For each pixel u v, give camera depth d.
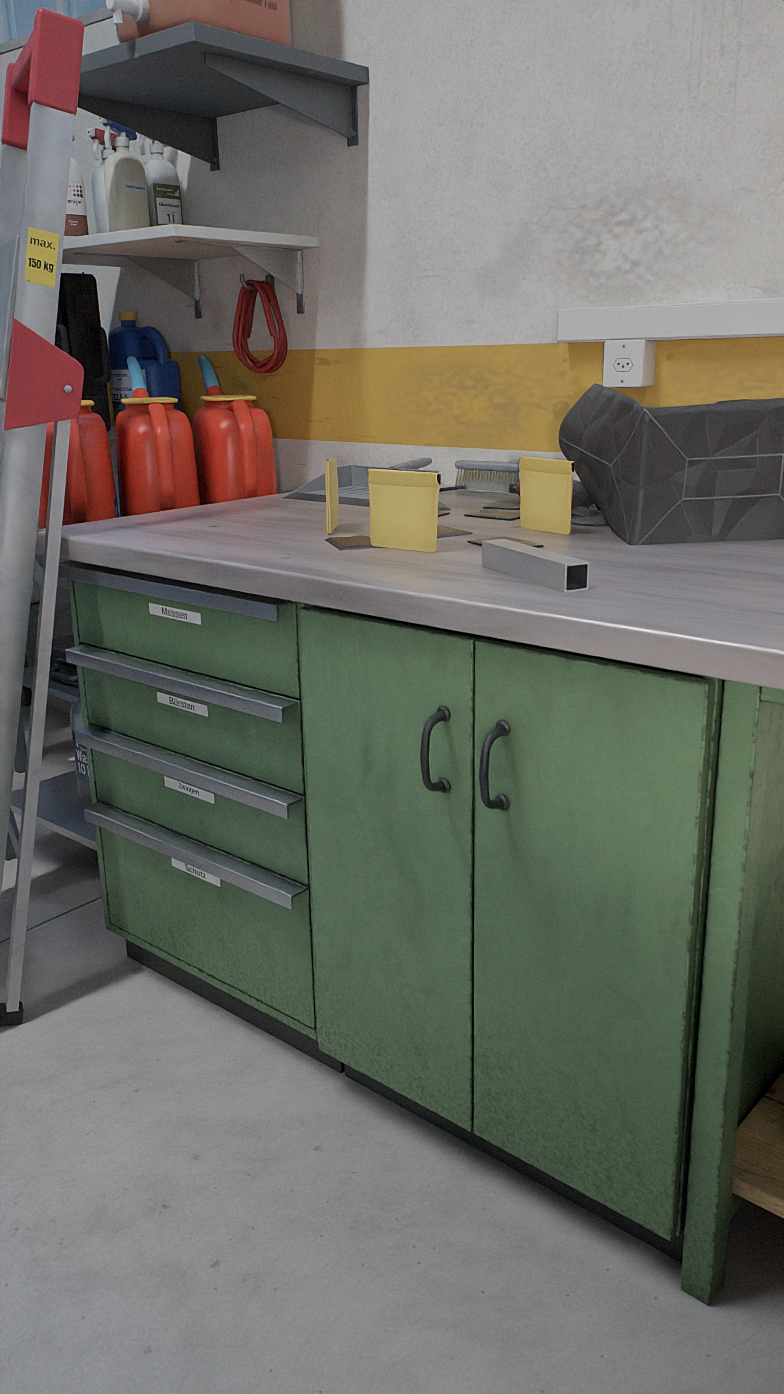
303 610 1.529
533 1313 1.376
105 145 2.720
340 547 1.649
